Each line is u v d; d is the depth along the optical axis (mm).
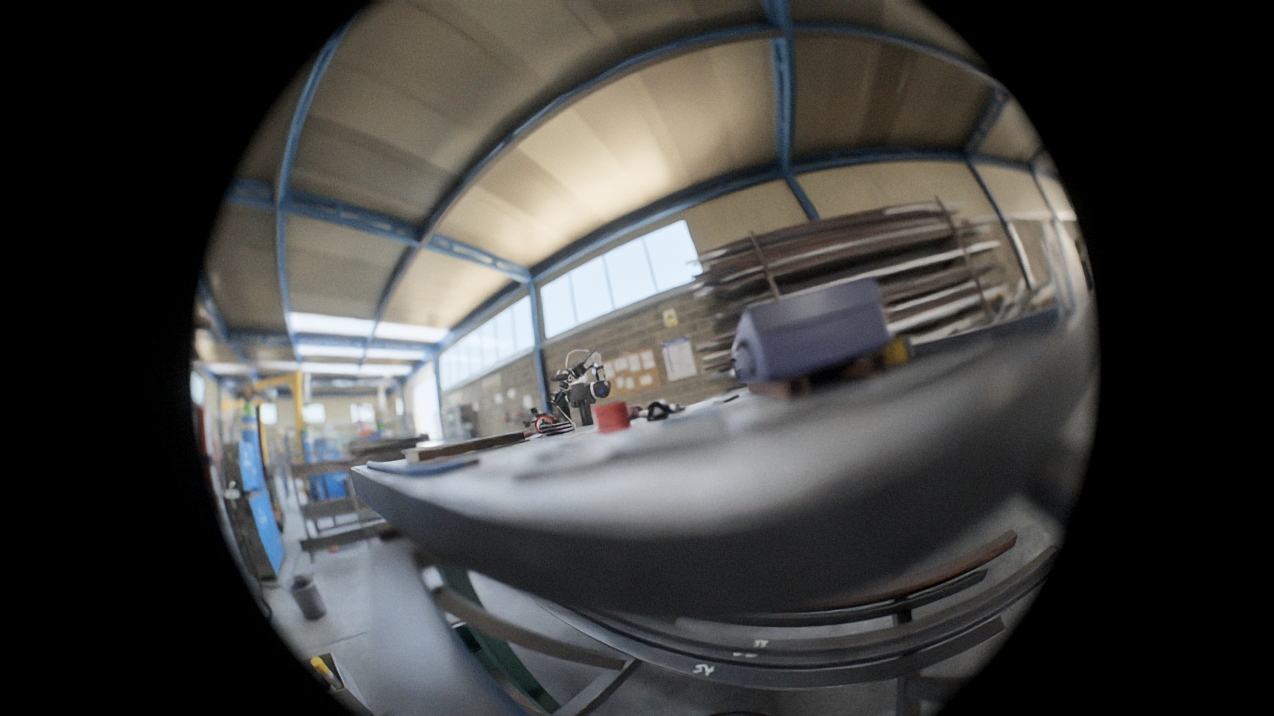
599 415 675
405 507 241
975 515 51
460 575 363
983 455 57
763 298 3213
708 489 141
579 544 140
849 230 2644
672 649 446
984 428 59
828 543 94
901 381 189
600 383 1603
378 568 139
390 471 360
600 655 378
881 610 272
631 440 287
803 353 391
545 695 291
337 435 7177
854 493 93
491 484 246
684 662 394
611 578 131
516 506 169
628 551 129
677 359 4559
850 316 367
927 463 78
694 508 127
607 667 367
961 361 154
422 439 2576
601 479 217
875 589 75
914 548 70
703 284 3672
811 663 238
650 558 125
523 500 179
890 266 2408
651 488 167
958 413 78
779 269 3137
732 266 3517
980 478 55
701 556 116
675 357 4574
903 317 2368
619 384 4979
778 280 3439
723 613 107
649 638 500
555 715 193
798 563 98
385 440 2059
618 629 558
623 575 129
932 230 1978
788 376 405
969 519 53
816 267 3091
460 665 59
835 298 377
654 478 190
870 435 125
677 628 114
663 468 214
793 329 398
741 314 3499
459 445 655
